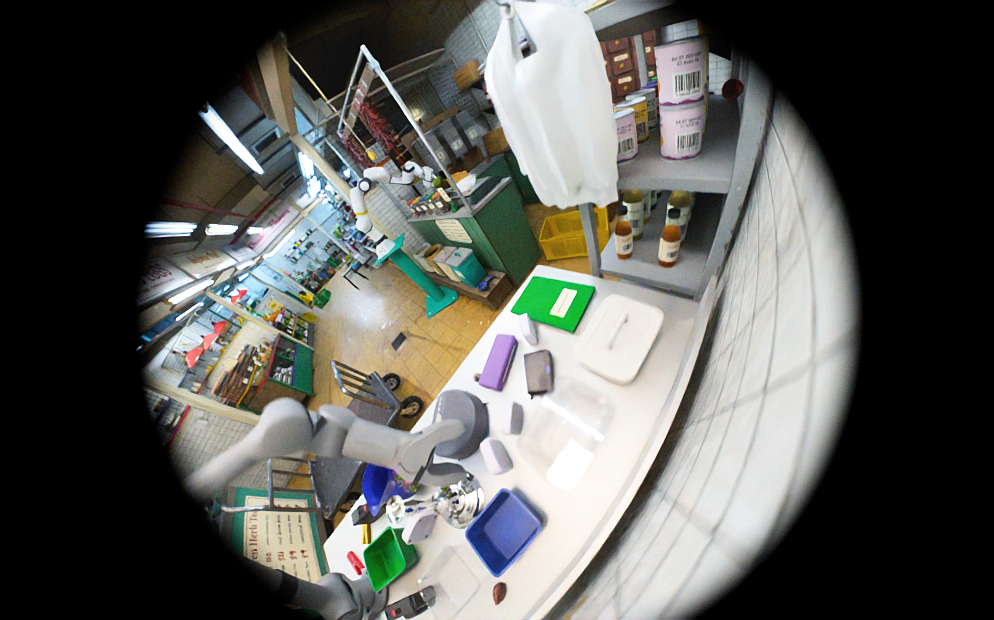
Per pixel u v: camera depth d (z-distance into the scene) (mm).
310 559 916
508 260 1798
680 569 77
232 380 1887
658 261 593
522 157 449
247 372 2206
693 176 303
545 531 298
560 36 208
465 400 471
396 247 1794
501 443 420
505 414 396
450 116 2074
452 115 2083
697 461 150
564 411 414
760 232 187
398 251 1899
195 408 1117
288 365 2908
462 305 2202
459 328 2013
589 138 317
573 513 299
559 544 277
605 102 263
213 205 2679
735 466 92
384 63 2244
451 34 1583
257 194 4146
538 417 430
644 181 371
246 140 1407
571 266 1818
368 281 4305
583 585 205
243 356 2370
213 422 1239
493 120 2382
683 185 325
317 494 1156
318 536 1112
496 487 379
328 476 1283
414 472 287
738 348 172
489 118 2384
